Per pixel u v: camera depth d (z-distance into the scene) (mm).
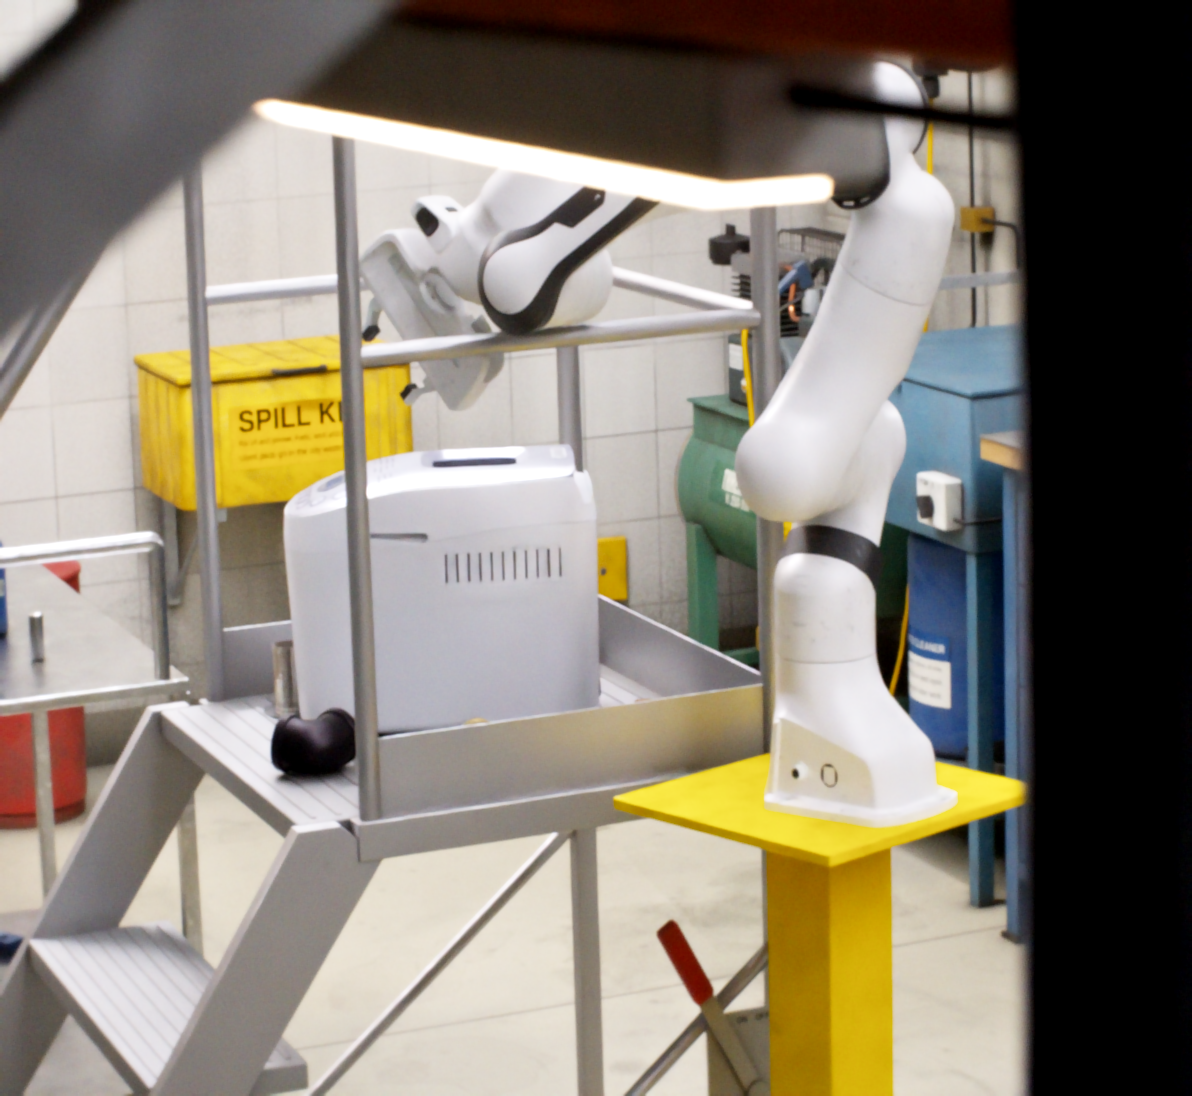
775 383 3997
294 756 4054
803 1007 3835
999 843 7581
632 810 3828
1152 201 631
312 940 3872
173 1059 3835
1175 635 566
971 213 8209
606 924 7136
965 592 7447
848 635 3756
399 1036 6505
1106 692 641
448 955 4622
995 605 7441
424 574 4148
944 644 7489
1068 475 632
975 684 7057
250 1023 3857
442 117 940
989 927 7005
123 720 8531
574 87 850
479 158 8693
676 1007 6611
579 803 3973
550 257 3735
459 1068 6323
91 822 4406
